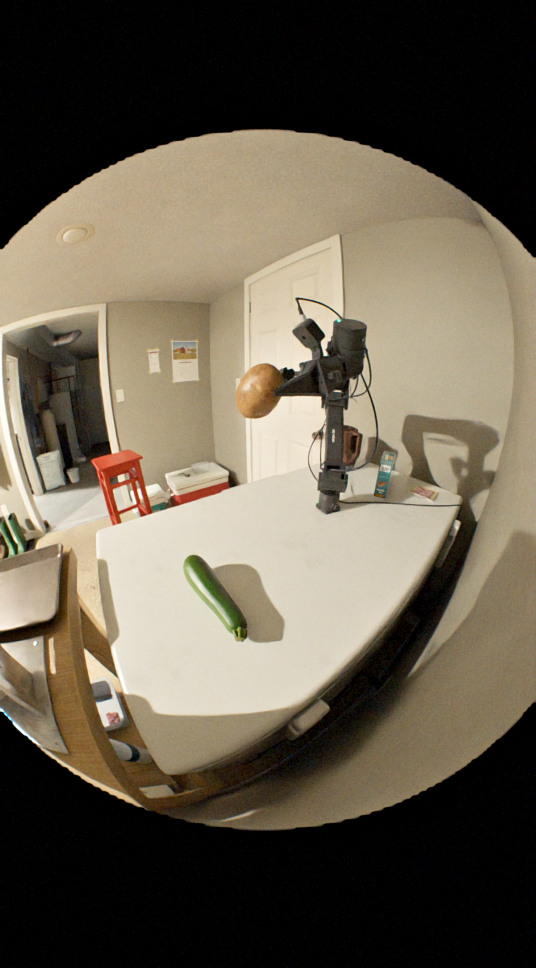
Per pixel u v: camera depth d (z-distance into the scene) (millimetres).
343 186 374
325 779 102
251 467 2099
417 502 693
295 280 1144
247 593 400
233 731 177
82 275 845
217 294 1777
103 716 411
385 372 929
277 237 867
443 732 51
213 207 563
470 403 659
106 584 385
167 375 2079
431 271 557
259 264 1218
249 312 1551
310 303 1120
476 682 68
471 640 132
